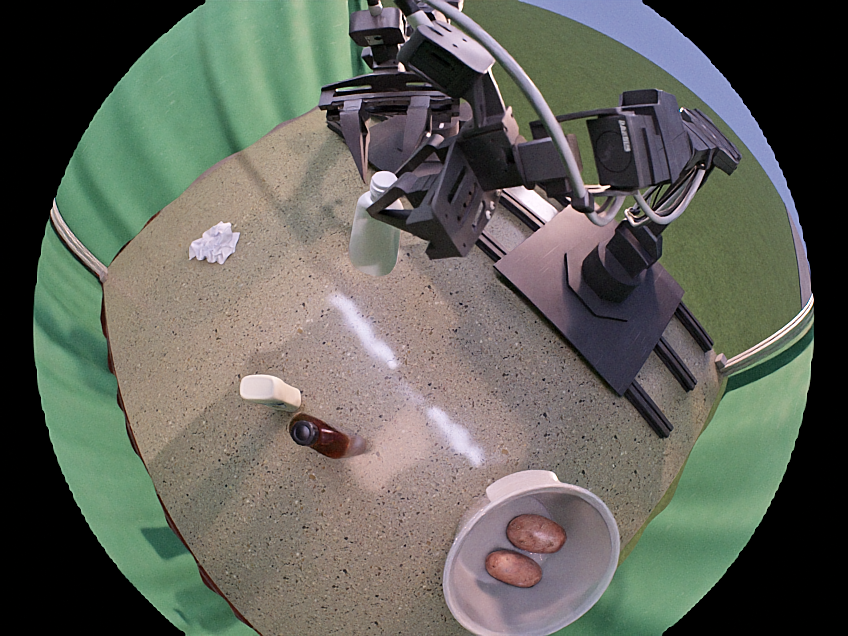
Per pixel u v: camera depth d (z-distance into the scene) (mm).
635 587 330
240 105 735
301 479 522
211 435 543
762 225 2250
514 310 651
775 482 164
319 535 483
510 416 570
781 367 345
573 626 357
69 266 478
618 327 599
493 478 528
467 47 135
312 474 526
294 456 538
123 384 570
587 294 616
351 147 278
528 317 645
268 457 534
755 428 338
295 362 606
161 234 746
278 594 424
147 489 454
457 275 680
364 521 497
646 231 467
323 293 663
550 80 2857
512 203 724
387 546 480
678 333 633
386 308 650
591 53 3639
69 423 294
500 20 4064
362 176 290
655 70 4045
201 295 663
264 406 571
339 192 774
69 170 292
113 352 601
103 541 170
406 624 413
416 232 189
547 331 634
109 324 632
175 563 361
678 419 555
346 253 701
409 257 697
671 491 1298
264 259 698
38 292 238
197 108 639
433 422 567
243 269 688
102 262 679
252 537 470
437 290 666
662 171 146
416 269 685
